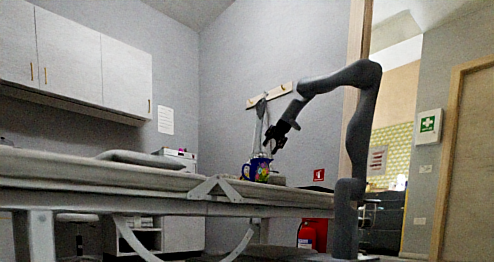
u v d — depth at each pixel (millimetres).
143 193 837
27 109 2443
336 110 2204
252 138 2898
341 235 1130
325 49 2236
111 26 2800
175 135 3395
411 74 3844
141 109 2763
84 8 2633
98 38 2448
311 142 2389
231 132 3129
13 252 2116
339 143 2205
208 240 3599
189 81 3434
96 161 739
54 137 2595
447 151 3143
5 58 2067
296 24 2416
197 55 3465
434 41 3171
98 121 2822
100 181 741
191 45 3396
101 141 2861
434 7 2856
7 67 2080
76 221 2455
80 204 769
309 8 2314
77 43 2350
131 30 2927
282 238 2698
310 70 2348
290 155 2560
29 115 2457
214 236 3499
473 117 3024
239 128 3030
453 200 3204
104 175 748
